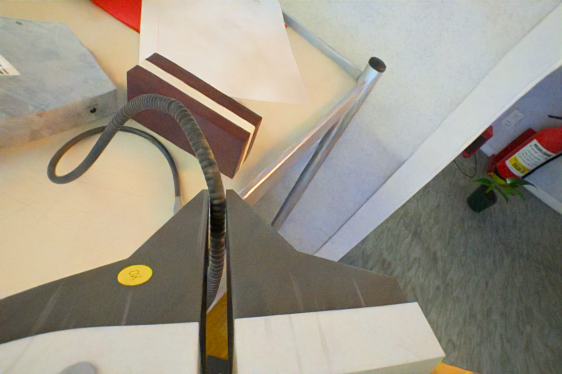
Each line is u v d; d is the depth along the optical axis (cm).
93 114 27.8
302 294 6.3
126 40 35.8
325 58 49.7
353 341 5.4
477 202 173.0
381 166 75.2
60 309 5.3
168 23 39.5
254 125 28.0
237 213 9.4
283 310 6.0
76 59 28.0
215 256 11.0
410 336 5.6
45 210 22.7
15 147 24.5
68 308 5.3
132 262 6.7
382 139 71.4
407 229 150.4
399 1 54.9
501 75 50.8
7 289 19.6
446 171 189.5
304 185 67.8
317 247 106.7
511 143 205.6
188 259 7.0
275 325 5.4
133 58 34.6
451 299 136.6
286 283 6.5
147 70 27.0
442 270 144.1
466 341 127.1
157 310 5.6
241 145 26.7
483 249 162.9
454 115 58.7
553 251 185.2
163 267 6.6
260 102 38.3
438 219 162.6
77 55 28.3
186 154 30.2
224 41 41.6
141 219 25.1
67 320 5.2
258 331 5.3
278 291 6.3
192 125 10.5
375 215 82.7
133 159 27.8
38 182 23.6
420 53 57.6
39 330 5.0
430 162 66.4
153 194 26.7
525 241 181.1
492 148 216.9
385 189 76.6
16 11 32.2
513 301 149.9
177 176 27.7
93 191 24.9
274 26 48.4
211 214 10.5
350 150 77.9
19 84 24.6
